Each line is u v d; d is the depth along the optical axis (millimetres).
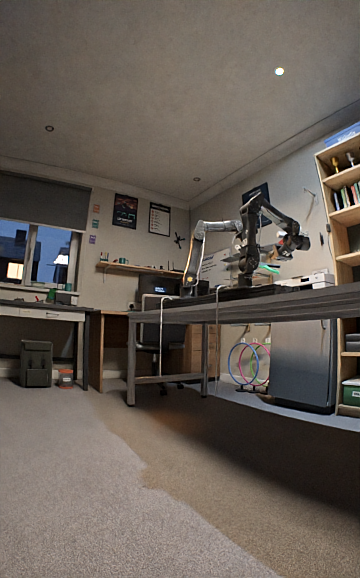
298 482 728
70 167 2838
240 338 2689
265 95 1744
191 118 2095
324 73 1409
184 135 2333
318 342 1541
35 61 1386
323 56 1267
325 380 1444
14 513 505
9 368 2303
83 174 2989
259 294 886
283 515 557
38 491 648
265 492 699
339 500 564
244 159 2658
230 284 2909
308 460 881
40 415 1400
